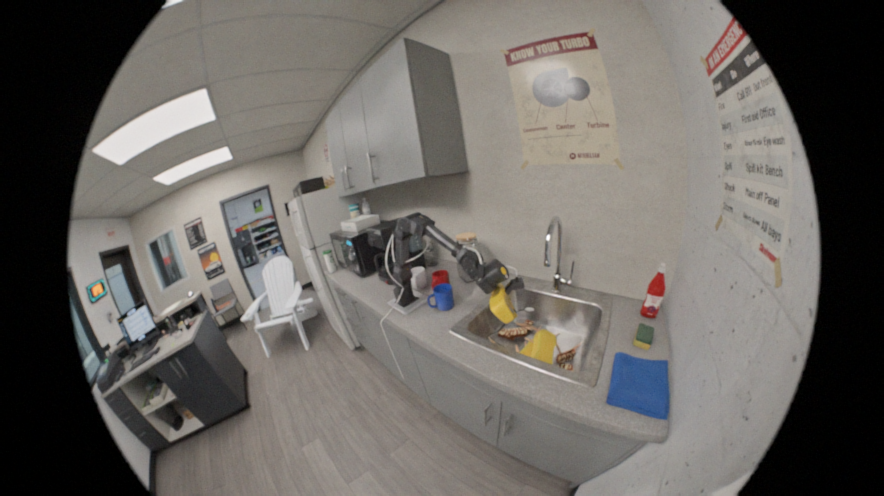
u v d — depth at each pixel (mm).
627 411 299
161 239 1670
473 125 920
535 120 718
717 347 151
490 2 502
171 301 1450
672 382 296
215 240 2135
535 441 573
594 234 737
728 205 159
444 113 848
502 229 1051
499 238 1083
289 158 2900
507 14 507
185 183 1460
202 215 1881
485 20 581
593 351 518
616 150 550
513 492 618
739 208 118
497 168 937
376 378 1573
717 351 147
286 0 271
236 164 2140
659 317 521
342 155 1284
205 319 1083
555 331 856
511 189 933
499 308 612
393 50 650
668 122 351
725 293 166
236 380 1145
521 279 671
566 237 832
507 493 620
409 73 666
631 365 404
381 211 1781
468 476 766
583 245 788
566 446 466
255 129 1503
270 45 532
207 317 1139
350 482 711
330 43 790
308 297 3180
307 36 626
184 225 1624
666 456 137
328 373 1625
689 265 380
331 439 999
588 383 421
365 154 1079
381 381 1540
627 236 635
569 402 394
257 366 1622
